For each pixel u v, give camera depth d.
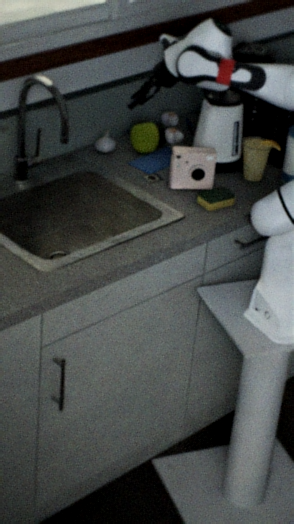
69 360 2.971
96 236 3.343
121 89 3.495
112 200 3.308
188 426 3.696
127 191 3.248
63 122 2.980
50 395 2.981
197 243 3.075
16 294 2.735
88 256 2.914
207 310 3.338
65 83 3.313
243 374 3.212
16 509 3.105
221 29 2.854
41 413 2.989
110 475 3.492
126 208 3.271
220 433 3.747
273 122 3.497
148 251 2.963
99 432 3.224
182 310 3.244
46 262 2.869
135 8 3.403
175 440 3.677
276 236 3.001
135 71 3.503
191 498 3.447
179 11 3.526
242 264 3.361
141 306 3.092
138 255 2.941
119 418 3.265
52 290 2.763
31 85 3.045
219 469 3.572
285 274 2.988
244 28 3.789
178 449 3.660
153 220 3.197
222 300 3.146
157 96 3.630
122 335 3.090
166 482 3.500
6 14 3.118
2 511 3.063
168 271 3.108
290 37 3.995
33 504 3.152
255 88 2.699
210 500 3.447
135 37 3.410
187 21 3.548
